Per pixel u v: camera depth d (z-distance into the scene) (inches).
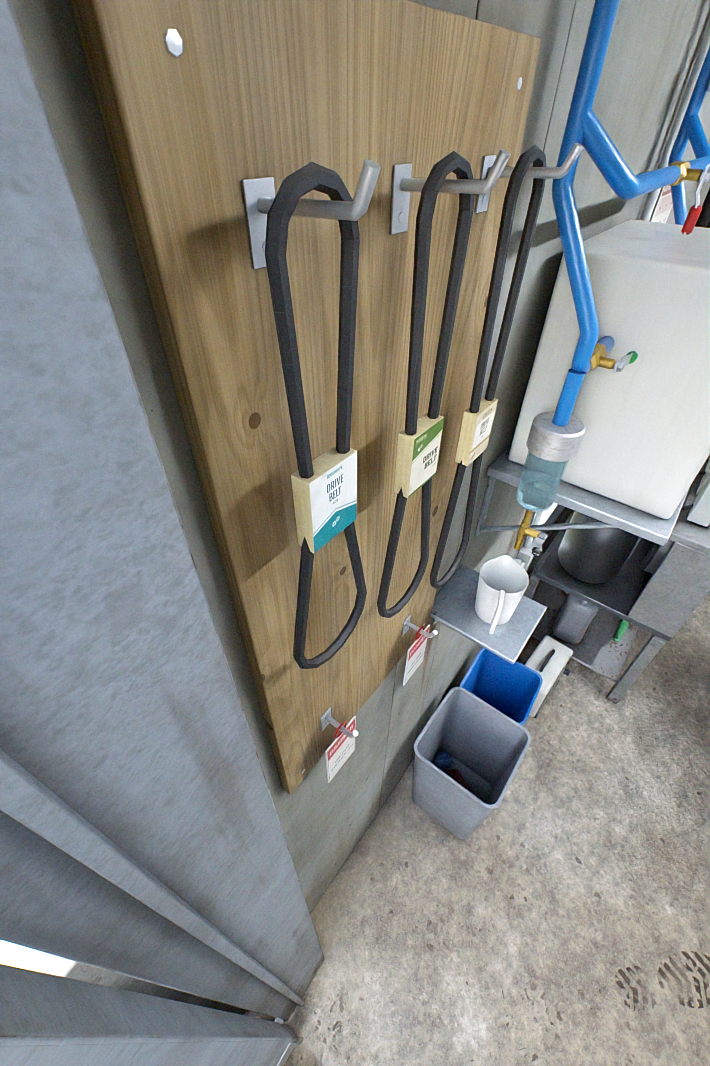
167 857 12.61
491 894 56.44
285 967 34.18
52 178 4.67
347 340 11.73
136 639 8.27
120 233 8.85
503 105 15.77
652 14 24.01
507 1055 46.80
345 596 22.52
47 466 5.81
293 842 36.05
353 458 13.94
